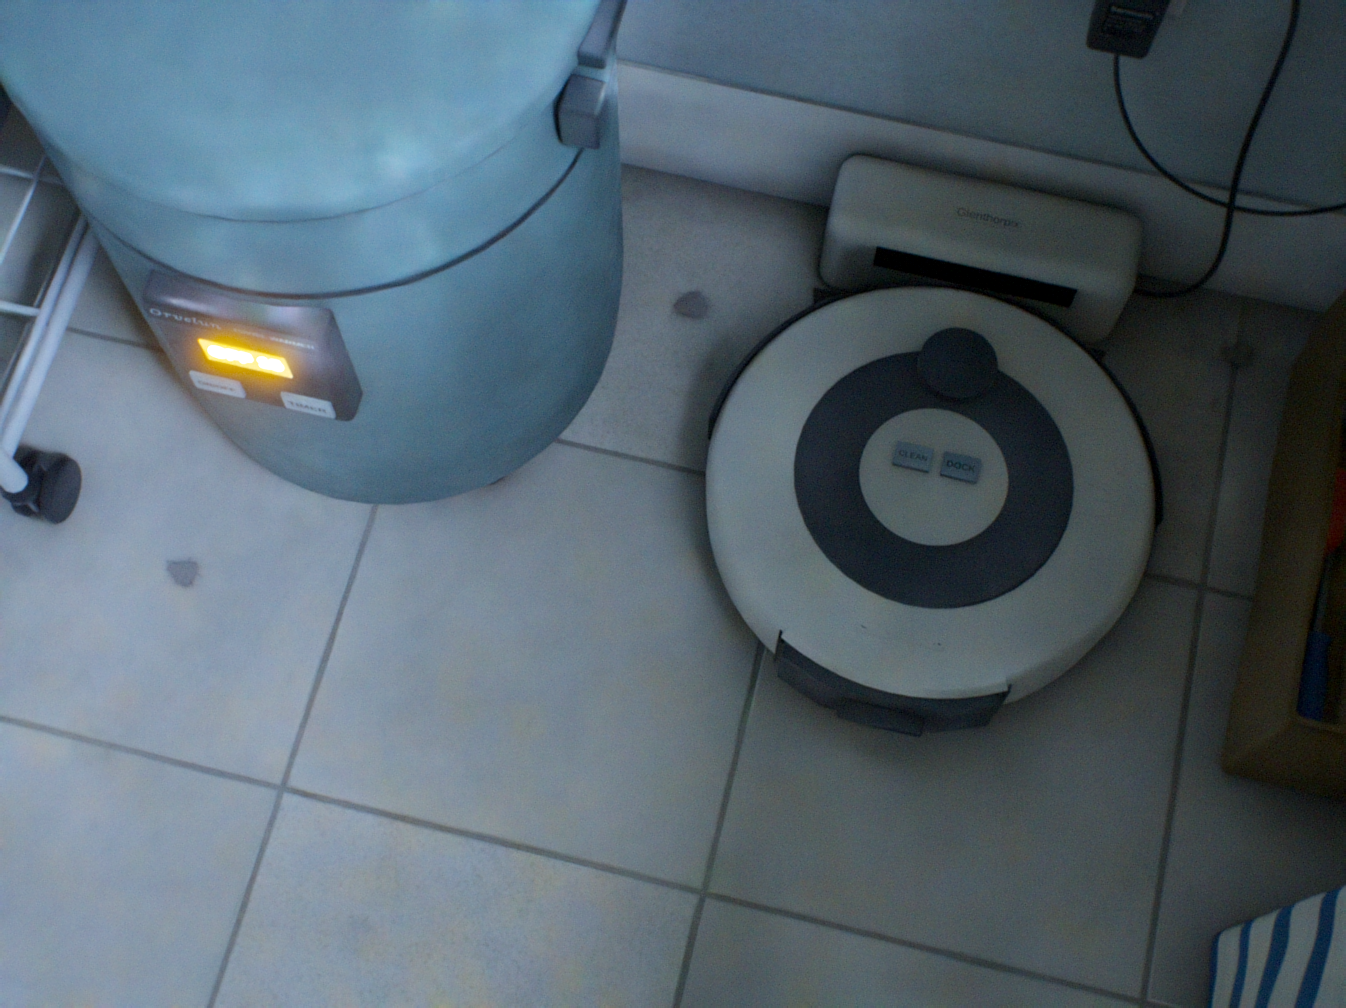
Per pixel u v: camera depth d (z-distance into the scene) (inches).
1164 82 46.37
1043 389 48.87
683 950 46.65
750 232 54.51
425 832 47.76
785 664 46.91
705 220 54.66
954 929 46.88
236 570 50.45
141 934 46.76
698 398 52.46
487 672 49.38
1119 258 49.82
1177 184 47.31
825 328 49.64
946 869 47.45
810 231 54.53
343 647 49.63
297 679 49.29
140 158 33.19
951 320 49.68
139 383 52.57
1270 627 46.87
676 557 50.64
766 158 53.16
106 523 50.96
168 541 50.76
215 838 47.68
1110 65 46.26
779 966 46.51
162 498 51.24
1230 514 51.17
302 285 36.03
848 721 48.92
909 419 48.50
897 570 46.81
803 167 53.13
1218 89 46.10
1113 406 48.82
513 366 42.57
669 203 54.87
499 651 49.60
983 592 46.60
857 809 48.03
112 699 49.07
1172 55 45.30
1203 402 52.46
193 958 46.53
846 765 48.47
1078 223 50.23
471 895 47.15
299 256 34.90
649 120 52.81
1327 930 37.63
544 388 44.93
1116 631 49.89
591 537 50.85
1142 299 53.70
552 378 44.89
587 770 48.38
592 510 51.15
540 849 47.64
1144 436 49.56
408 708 49.00
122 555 50.60
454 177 34.26
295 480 47.76
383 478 45.87
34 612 49.98
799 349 49.38
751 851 47.61
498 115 33.65
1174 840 47.74
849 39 47.91
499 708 49.01
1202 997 46.26
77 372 52.70
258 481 51.45
